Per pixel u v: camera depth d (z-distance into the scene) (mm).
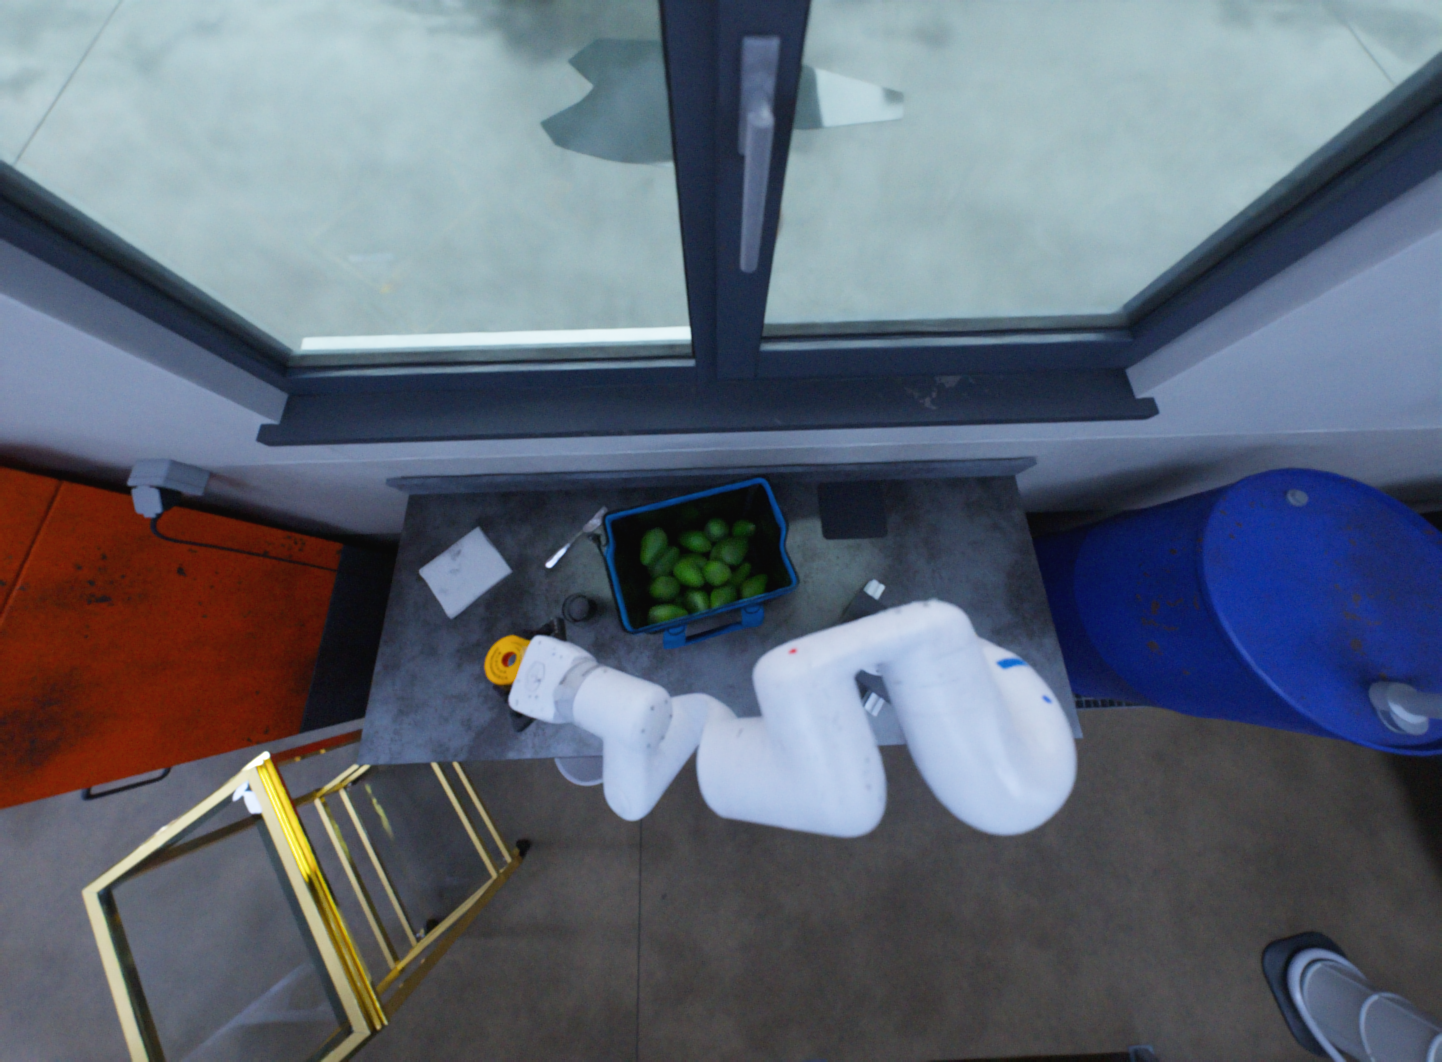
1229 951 1428
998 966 1416
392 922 1454
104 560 782
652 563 777
